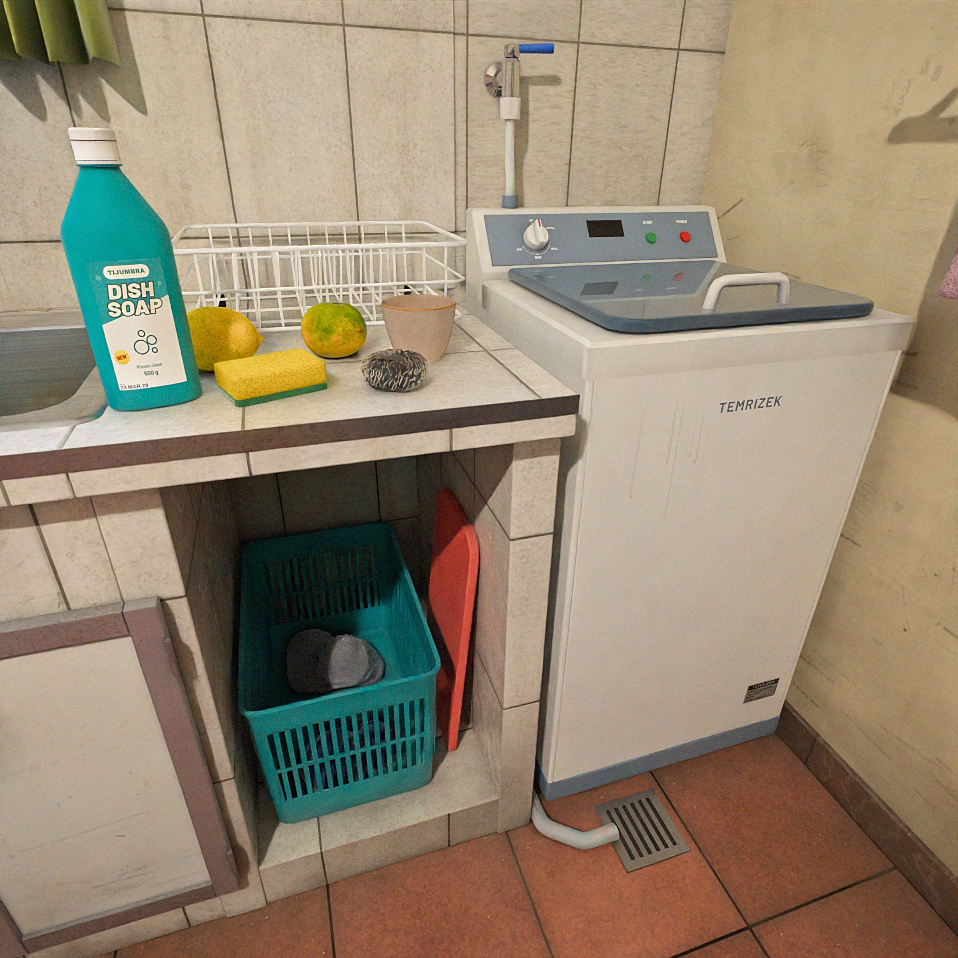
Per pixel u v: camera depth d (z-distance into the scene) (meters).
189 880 0.850
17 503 0.541
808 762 1.172
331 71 0.967
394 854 0.996
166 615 0.674
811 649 1.140
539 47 0.987
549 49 0.993
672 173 1.221
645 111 1.151
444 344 0.756
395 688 0.891
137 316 0.574
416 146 1.051
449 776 1.051
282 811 0.949
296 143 0.995
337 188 1.043
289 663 1.221
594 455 0.777
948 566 0.874
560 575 0.883
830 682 1.108
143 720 0.709
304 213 1.044
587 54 1.077
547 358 0.825
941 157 0.810
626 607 0.922
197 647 0.704
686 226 1.156
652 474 0.821
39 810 0.720
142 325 0.579
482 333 0.889
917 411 0.887
